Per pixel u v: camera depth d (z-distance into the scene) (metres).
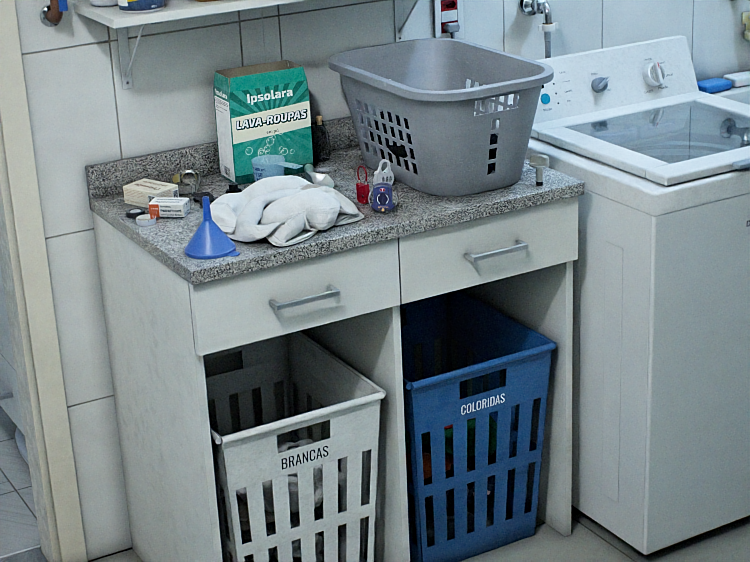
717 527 3.450
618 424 3.331
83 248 3.253
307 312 2.934
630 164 3.161
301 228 2.880
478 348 3.597
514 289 3.465
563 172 3.310
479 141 3.058
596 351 3.348
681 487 3.344
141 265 3.021
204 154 3.310
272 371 3.492
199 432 2.930
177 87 3.252
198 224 3.013
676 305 3.168
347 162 3.379
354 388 3.227
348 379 3.245
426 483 3.455
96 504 3.457
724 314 3.249
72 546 3.444
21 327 3.234
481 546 3.438
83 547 3.460
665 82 3.737
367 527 3.402
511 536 3.477
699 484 3.372
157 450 3.196
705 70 4.002
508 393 3.311
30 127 3.100
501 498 3.416
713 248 3.173
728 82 3.958
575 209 3.198
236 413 3.562
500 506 3.423
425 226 2.996
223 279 2.817
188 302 2.823
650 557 3.402
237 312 2.854
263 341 3.461
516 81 3.021
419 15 3.505
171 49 3.219
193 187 3.205
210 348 2.847
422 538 3.335
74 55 3.114
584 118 3.516
